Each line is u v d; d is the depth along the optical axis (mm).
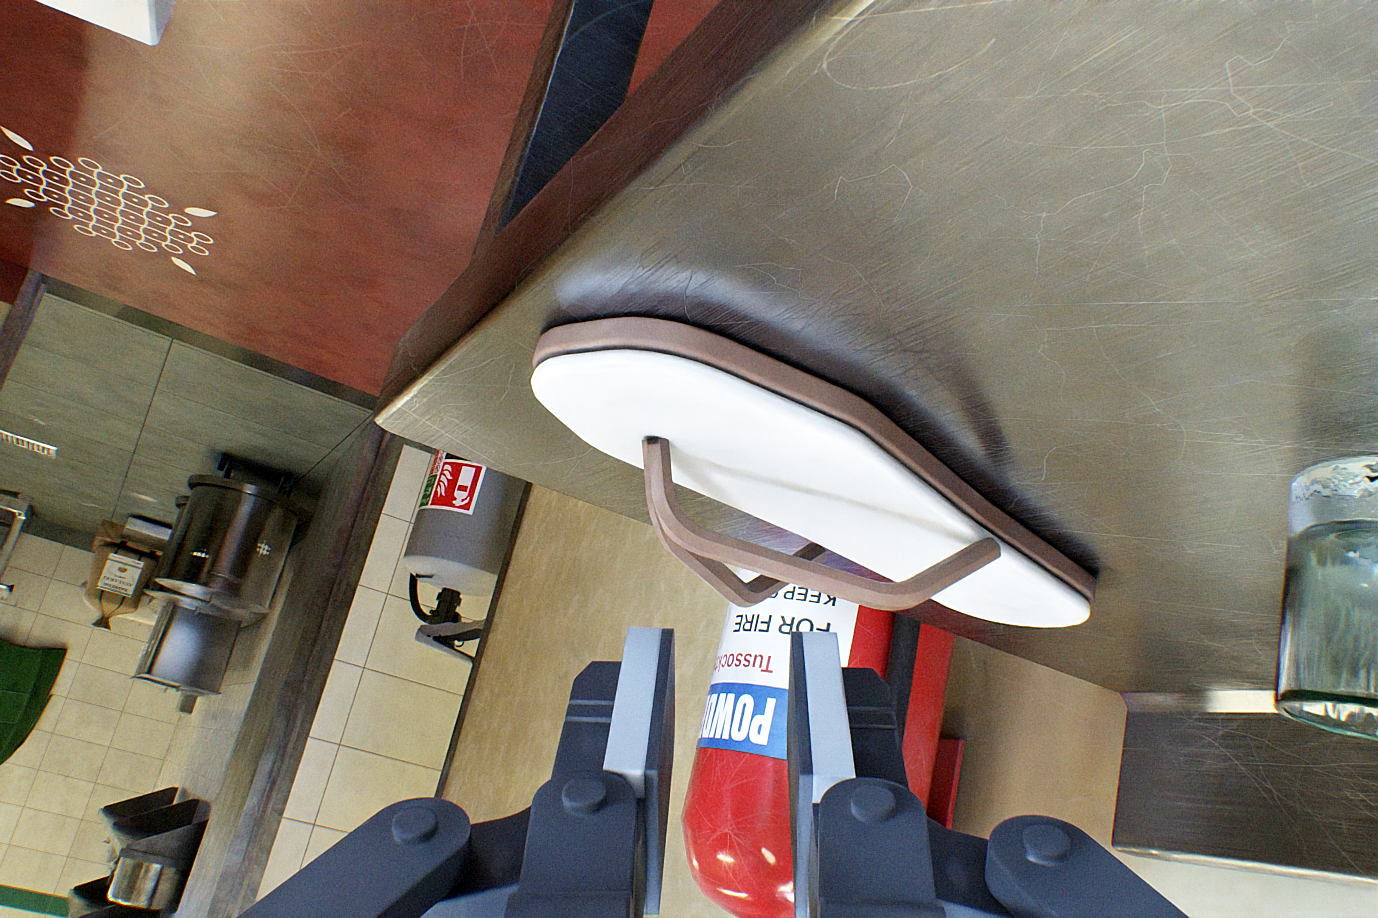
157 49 1960
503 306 369
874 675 179
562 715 1483
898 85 227
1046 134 230
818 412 359
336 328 2975
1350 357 280
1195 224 246
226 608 4791
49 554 7089
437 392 457
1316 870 545
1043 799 744
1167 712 647
